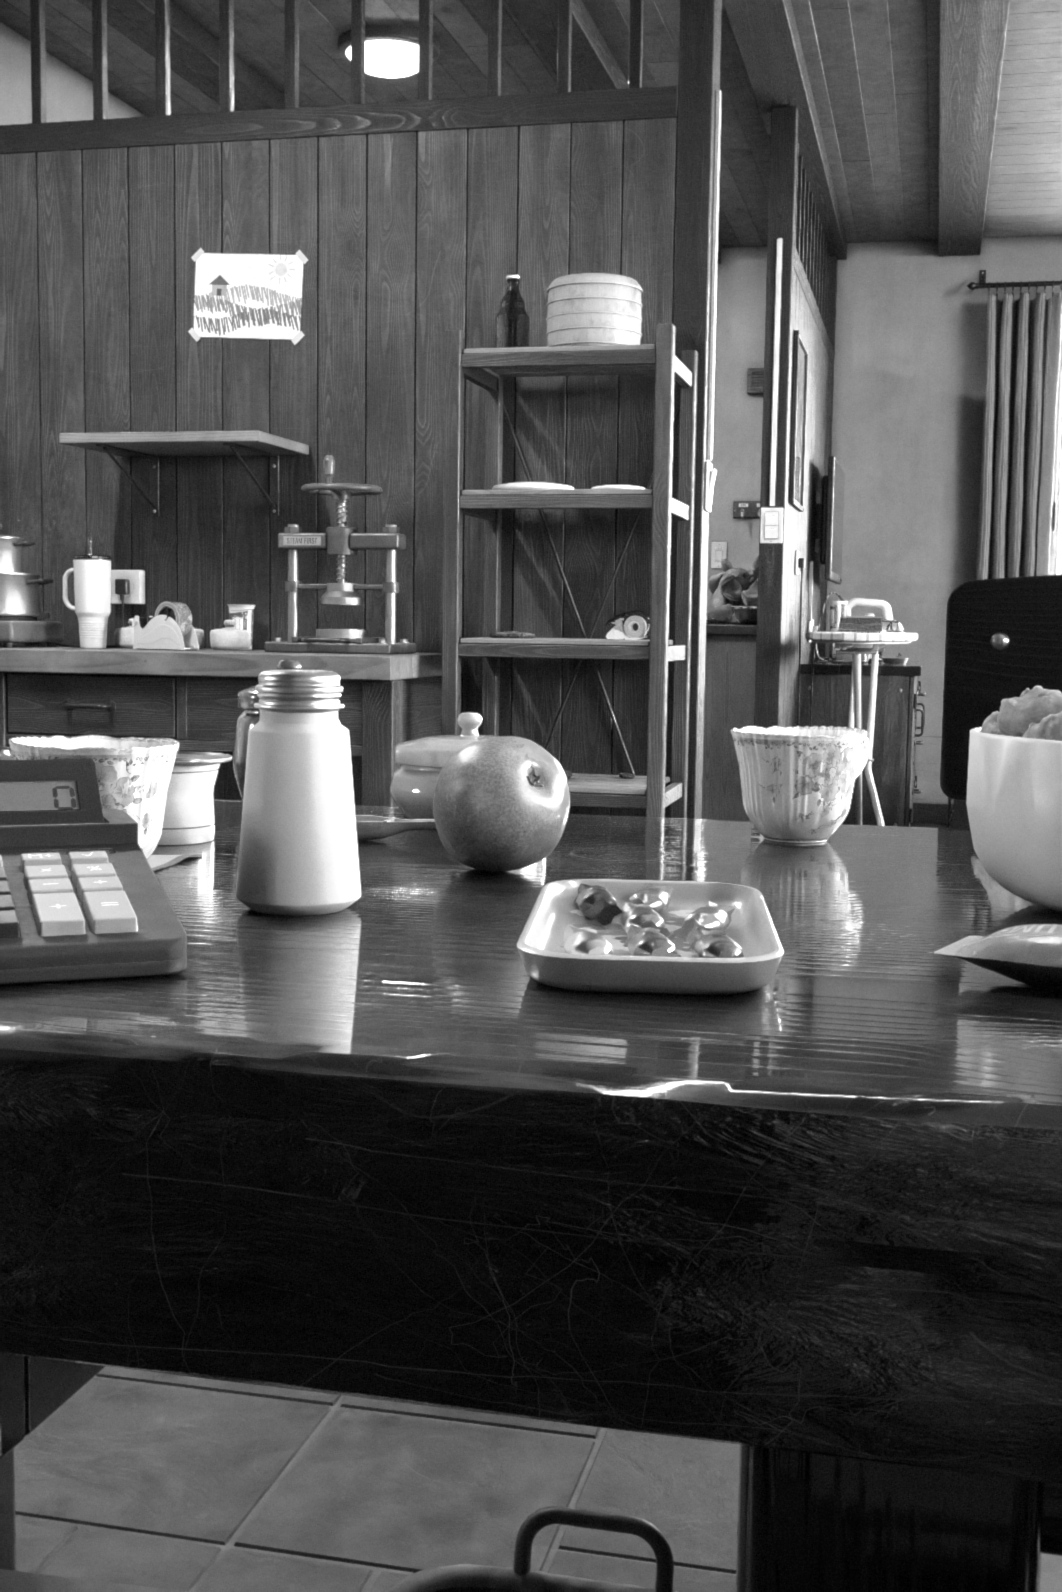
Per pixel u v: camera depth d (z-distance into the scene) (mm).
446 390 3680
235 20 4875
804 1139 484
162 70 4220
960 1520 539
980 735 799
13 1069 543
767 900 829
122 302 4256
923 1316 486
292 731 756
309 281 4140
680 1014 583
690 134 3897
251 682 3696
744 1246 491
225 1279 532
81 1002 588
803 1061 522
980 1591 540
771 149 5400
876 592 7698
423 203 4056
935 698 7684
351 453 4158
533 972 620
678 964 604
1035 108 5588
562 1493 1723
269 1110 525
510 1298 510
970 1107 479
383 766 3638
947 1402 482
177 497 4274
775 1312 493
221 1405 1904
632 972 607
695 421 3927
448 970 651
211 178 4171
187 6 4769
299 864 757
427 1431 1850
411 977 637
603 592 4048
